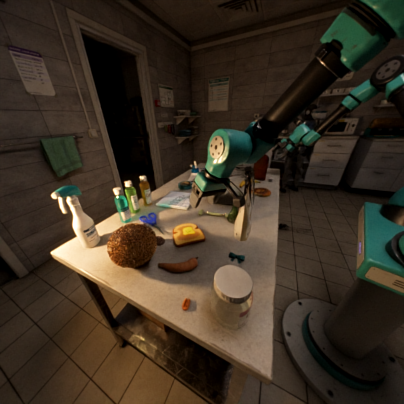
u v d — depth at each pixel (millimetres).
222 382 661
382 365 754
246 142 361
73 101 1576
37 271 1510
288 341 924
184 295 422
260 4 2152
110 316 832
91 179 1875
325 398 745
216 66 3101
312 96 284
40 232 1528
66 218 1710
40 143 1369
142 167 4214
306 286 1261
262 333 341
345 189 2794
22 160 1329
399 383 764
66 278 1426
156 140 2748
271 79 2828
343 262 1446
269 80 2846
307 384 805
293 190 2853
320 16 2275
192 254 548
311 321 926
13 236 1364
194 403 767
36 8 1246
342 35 232
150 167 4089
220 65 3066
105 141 1932
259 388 800
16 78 1220
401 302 570
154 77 2464
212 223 704
